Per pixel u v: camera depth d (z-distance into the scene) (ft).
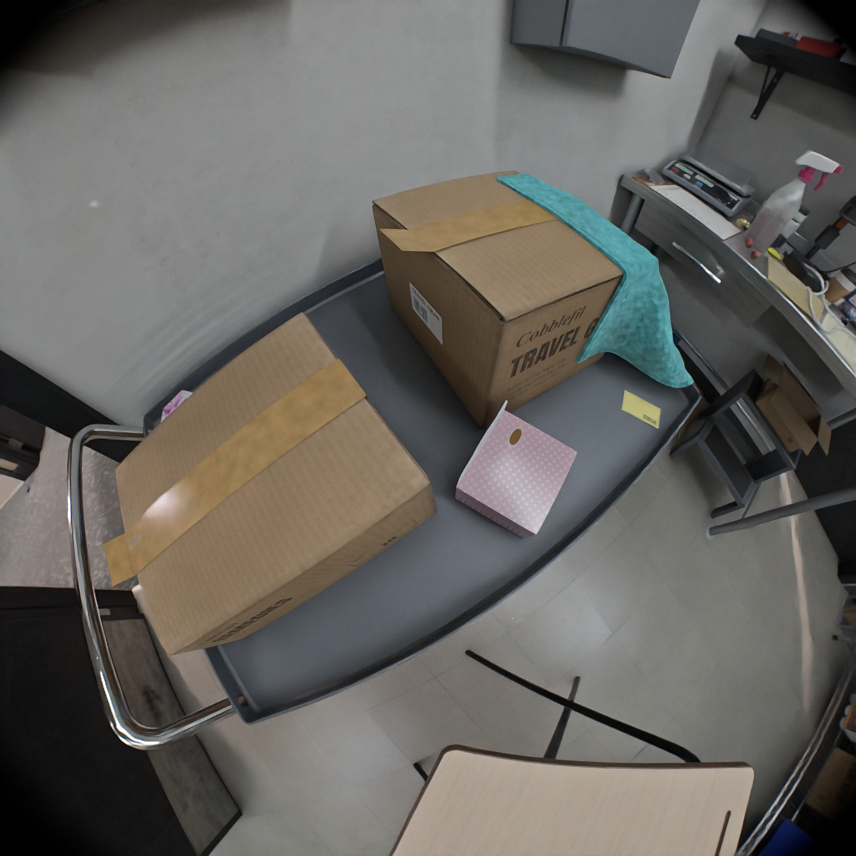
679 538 3.324
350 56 0.624
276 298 1.476
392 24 0.561
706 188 1.754
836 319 1.183
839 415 1.895
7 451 3.463
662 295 0.886
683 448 3.514
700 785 0.616
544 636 3.042
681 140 1.788
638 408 1.265
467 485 1.009
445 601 1.010
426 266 0.910
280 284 1.424
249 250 1.155
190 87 0.454
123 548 0.658
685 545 3.269
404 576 1.053
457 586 1.031
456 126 1.120
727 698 2.151
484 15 0.609
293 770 2.245
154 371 1.236
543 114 1.200
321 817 1.919
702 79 1.151
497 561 1.059
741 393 2.607
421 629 0.970
